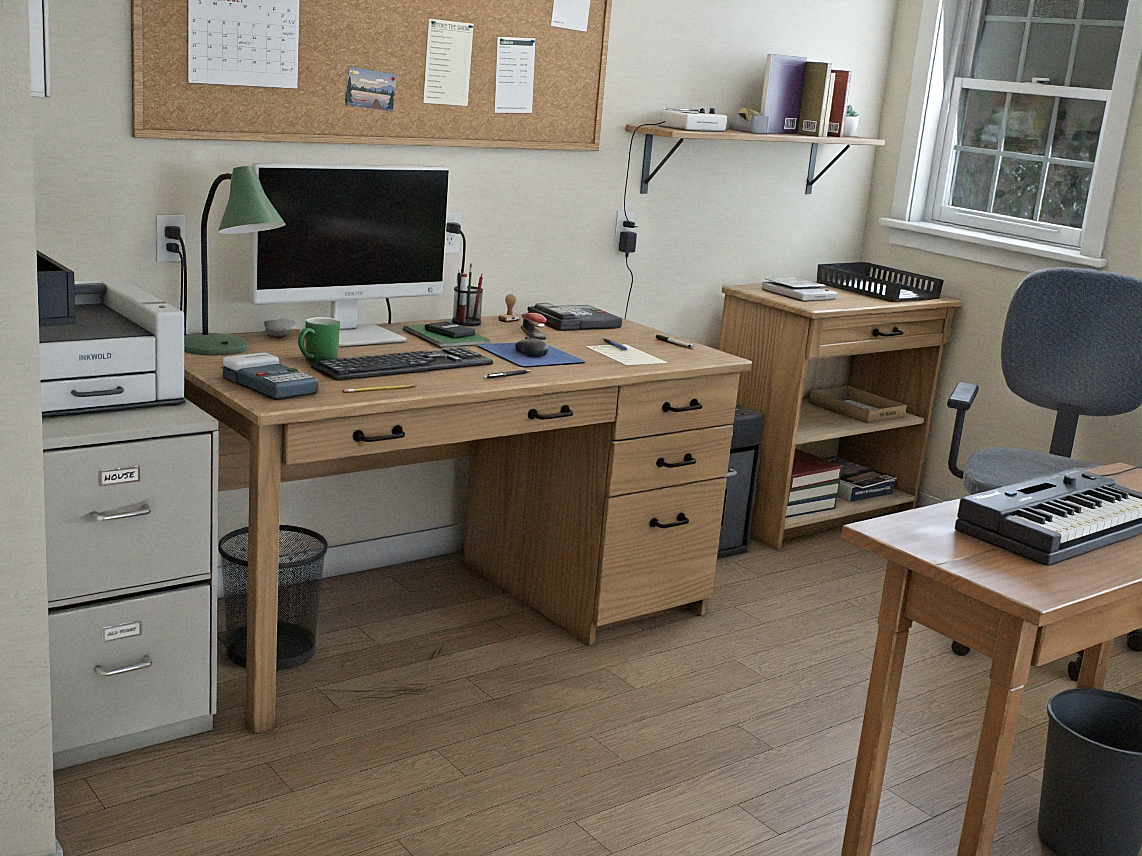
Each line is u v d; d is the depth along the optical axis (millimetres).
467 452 3727
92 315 2758
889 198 4592
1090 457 4076
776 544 4185
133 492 2554
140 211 3087
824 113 4116
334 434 2731
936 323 4347
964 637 2156
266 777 2683
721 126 3916
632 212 4005
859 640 3576
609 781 2778
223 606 3445
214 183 2961
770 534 4202
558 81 3697
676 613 3646
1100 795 2552
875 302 4174
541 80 3661
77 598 2552
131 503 2557
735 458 4000
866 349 4146
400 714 2977
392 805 2624
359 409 2728
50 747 2189
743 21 4074
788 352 4054
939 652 3544
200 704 2778
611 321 3669
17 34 1857
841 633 3610
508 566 3672
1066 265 4057
